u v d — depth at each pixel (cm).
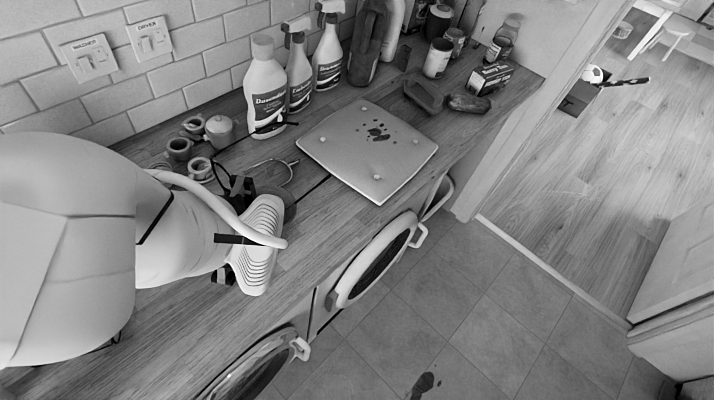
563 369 161.4
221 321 69.1
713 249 158.6
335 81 114.5
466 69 131.8
